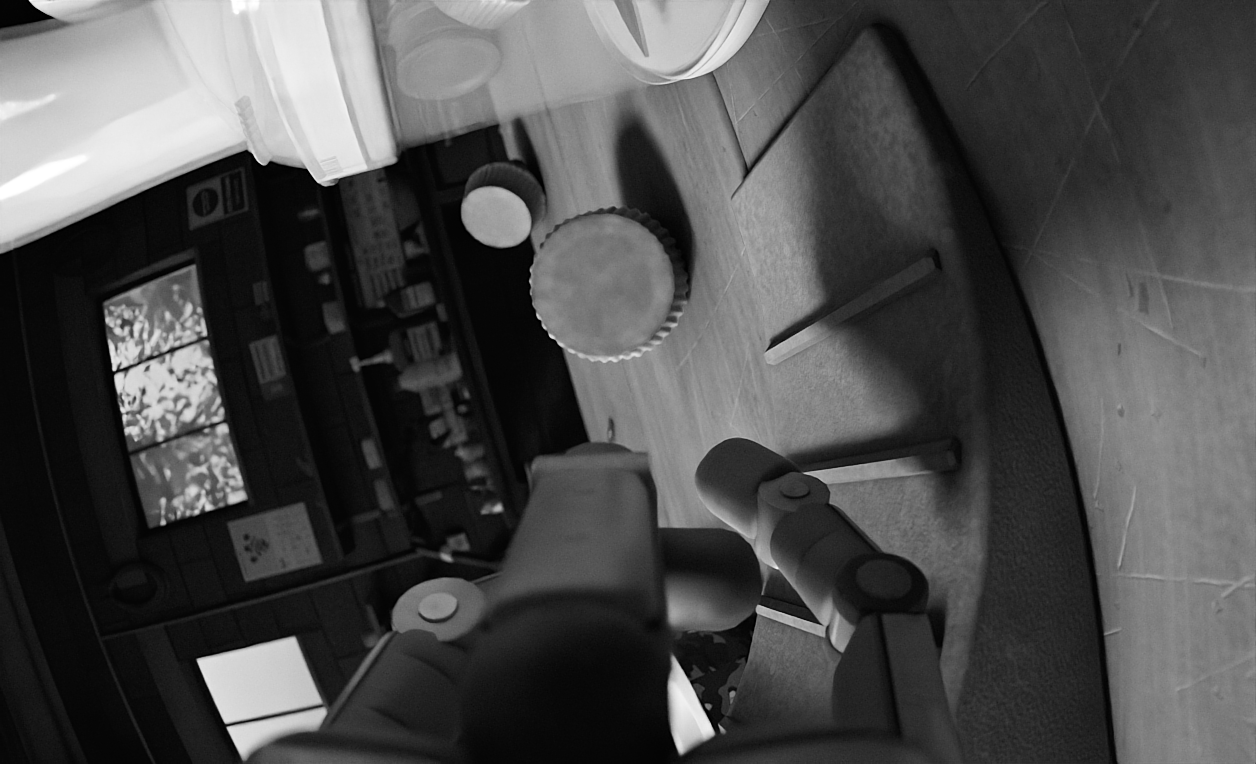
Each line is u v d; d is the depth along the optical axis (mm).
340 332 2655
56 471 2287
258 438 2553
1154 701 87
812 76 148
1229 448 68
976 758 90
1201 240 66
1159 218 72
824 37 137
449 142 2142
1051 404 104
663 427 367
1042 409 103
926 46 108
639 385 391
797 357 171
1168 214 70
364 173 2688
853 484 140
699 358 284
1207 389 71
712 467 129
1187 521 78
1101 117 76
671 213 266
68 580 2271
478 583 99
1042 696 94
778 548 111
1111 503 95
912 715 68
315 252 2424
